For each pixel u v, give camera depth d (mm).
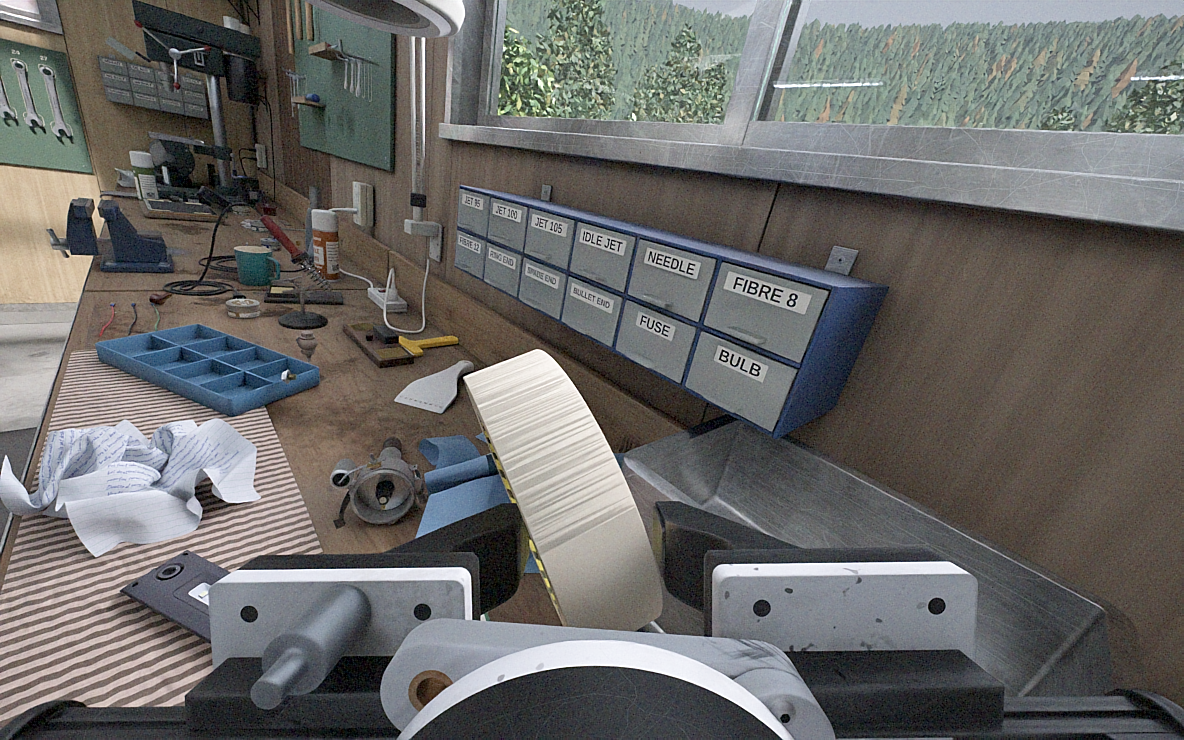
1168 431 308
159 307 932
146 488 439
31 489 461
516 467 121
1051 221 335
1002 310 362
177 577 380
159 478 483
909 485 427
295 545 457
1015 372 361
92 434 443
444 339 1026
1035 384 354
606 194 666
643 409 643
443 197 1054
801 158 440
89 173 2410
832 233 447
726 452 462
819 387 396
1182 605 314
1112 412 326
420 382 803
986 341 372
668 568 127
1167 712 64
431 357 952
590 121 745
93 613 362
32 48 2130
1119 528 331
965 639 73
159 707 70
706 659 55
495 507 143
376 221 1411
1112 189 299
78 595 373
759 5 493
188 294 1020
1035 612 308
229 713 65
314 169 1879
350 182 1549
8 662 322
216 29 1923
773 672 54
